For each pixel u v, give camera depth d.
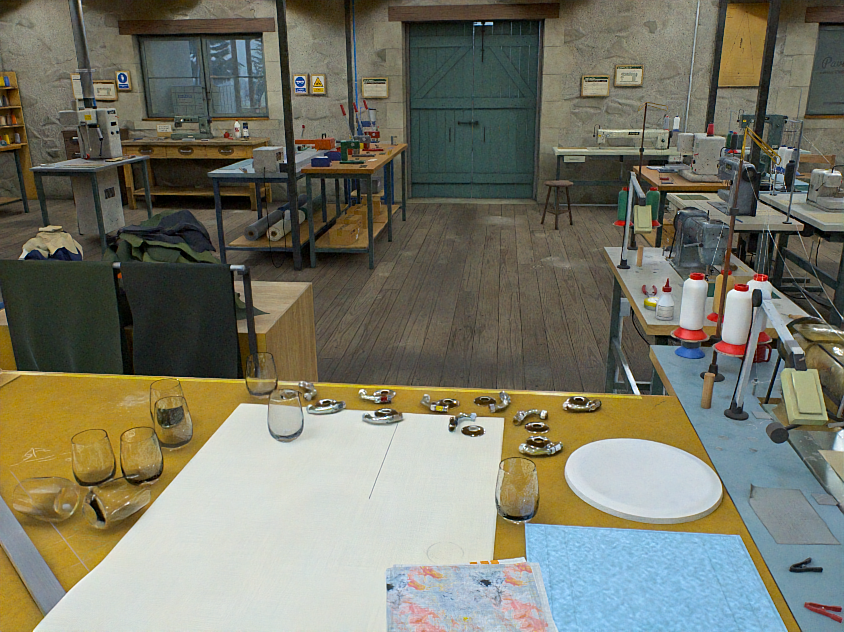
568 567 1.297
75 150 9.568
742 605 1.200
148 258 2.870
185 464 1.662
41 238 3.063
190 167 9.933
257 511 1.478
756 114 5.419
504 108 9.591
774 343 2.635
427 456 1.682
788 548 1.349
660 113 9.013
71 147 9.562
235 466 1.646
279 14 5.764
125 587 1.262
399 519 1.446
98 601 1.212
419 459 1.670
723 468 1.621
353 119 9.199
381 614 1.193
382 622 1.175
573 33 8.835
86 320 2.771
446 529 1.414
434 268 6.461
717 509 1.471
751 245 4.734
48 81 9.778
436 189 10.040
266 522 1.442
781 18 8.523
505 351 4.525
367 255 6.948
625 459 1.640
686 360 2.227
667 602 1.209
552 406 1.930
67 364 2.866
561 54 8.924
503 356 4.445
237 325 2.882
